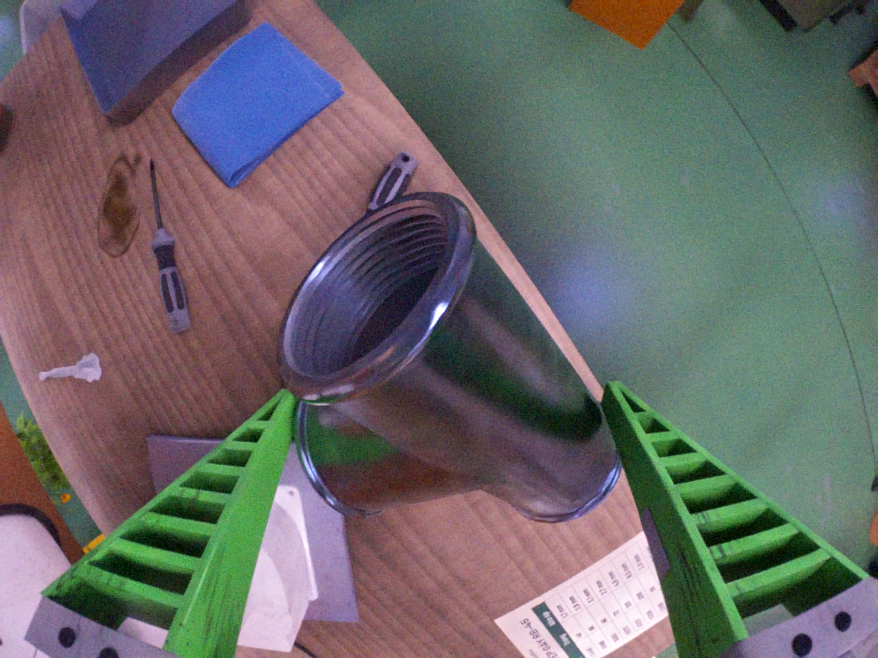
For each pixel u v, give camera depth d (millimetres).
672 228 1224
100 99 314
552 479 103
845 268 1271
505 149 1197
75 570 55
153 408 358
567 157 1206
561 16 1203
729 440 1242
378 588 369
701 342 1231
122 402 356
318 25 362
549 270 1205
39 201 347
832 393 1270
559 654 379
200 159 358
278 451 105
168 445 346
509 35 1195
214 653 57
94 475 353
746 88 1241
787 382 1254
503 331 75
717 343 1235
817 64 1268
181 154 357
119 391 355
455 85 1188
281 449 107
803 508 1270
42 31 511
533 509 121
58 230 349
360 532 368
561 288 1207
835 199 1267
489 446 84
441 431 77
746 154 1240
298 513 347
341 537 354
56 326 350
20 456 281
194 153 358
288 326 87
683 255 1226
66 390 351
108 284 354
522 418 84
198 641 53
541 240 1203
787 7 1130
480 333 71
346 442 105
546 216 1203
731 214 1236
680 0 919
